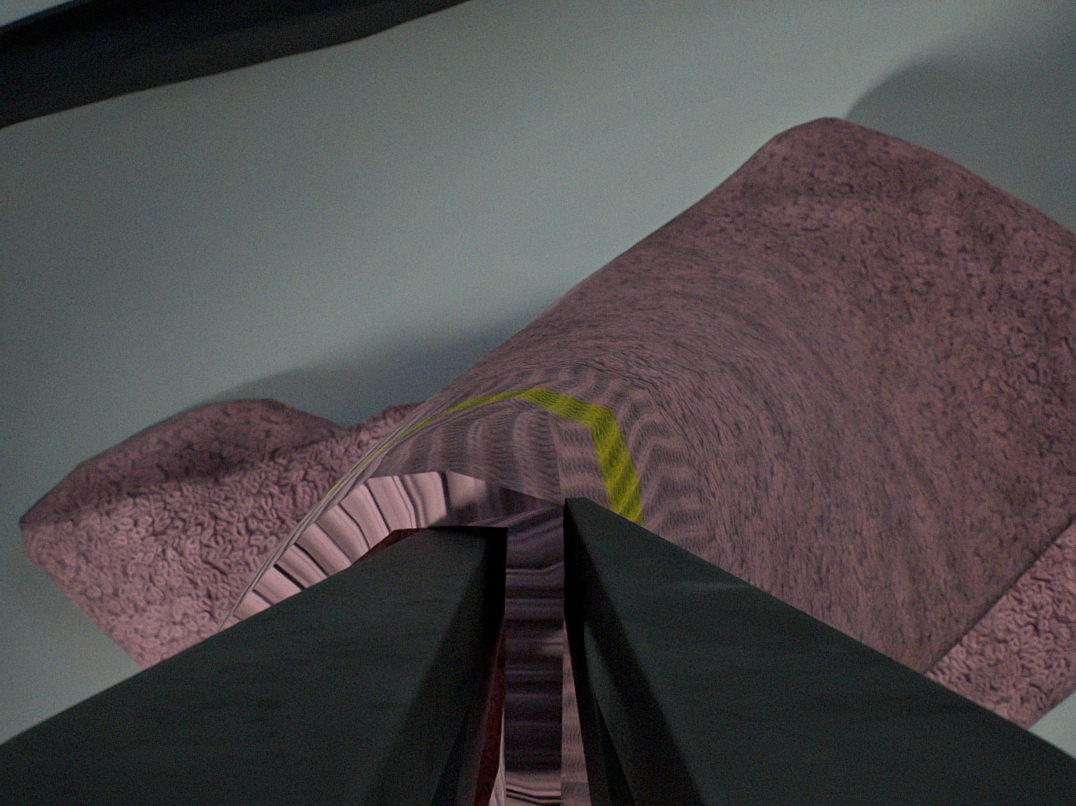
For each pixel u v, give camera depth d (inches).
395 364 13.40
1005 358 12.24
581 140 13.82
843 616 8.63
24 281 13.57
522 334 9.08
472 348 13.42
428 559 4.97
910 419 11.33
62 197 13.73
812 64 13.96
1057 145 13.78
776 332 9.84
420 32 14.04
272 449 12.73
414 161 13.78
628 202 13.69
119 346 13.44
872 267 12.13
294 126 13.86
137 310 13.51
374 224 13.66
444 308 13.50
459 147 13.81
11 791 3.39
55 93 13.14
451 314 13.49
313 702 3.90
